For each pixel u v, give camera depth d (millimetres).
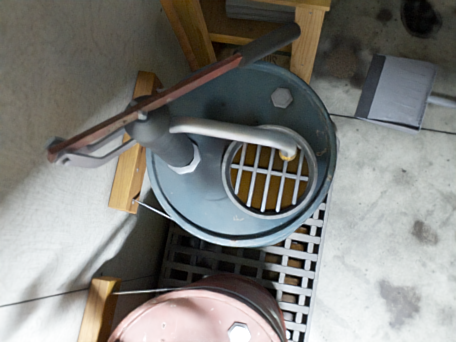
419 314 1644
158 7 1167
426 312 1644
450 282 1652
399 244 1686
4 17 592
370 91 1774
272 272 1694
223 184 940
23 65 650
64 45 750
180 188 968
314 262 1618
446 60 1774
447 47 1781
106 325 1056
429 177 1713
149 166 964
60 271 878
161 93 656
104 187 1021
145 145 702
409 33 1800
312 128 965
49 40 704
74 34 775
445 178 1708
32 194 732
